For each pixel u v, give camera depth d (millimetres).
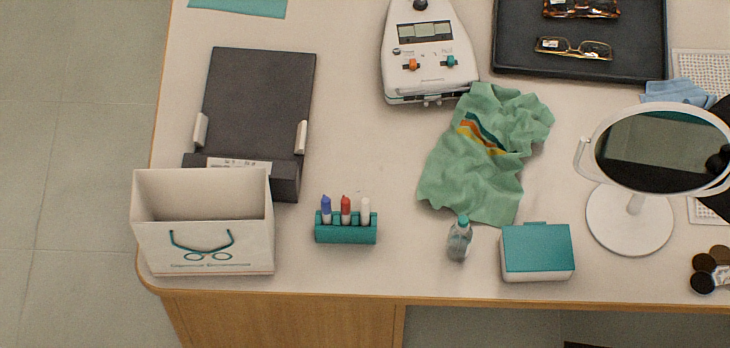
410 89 1834
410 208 1790
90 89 2759
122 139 2693
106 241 2568
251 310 1891
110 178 2644
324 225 1718
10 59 2800
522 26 1947
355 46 1934
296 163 1731
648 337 2464
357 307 1861
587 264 1746
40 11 2869
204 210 1721
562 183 1812
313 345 2045
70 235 2575
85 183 2637
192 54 1926
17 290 2511
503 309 2494
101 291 2510
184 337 2029
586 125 1862
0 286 2515
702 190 1673
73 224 2588
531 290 1725
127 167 2658
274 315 1909
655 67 1909
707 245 1761
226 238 1610
